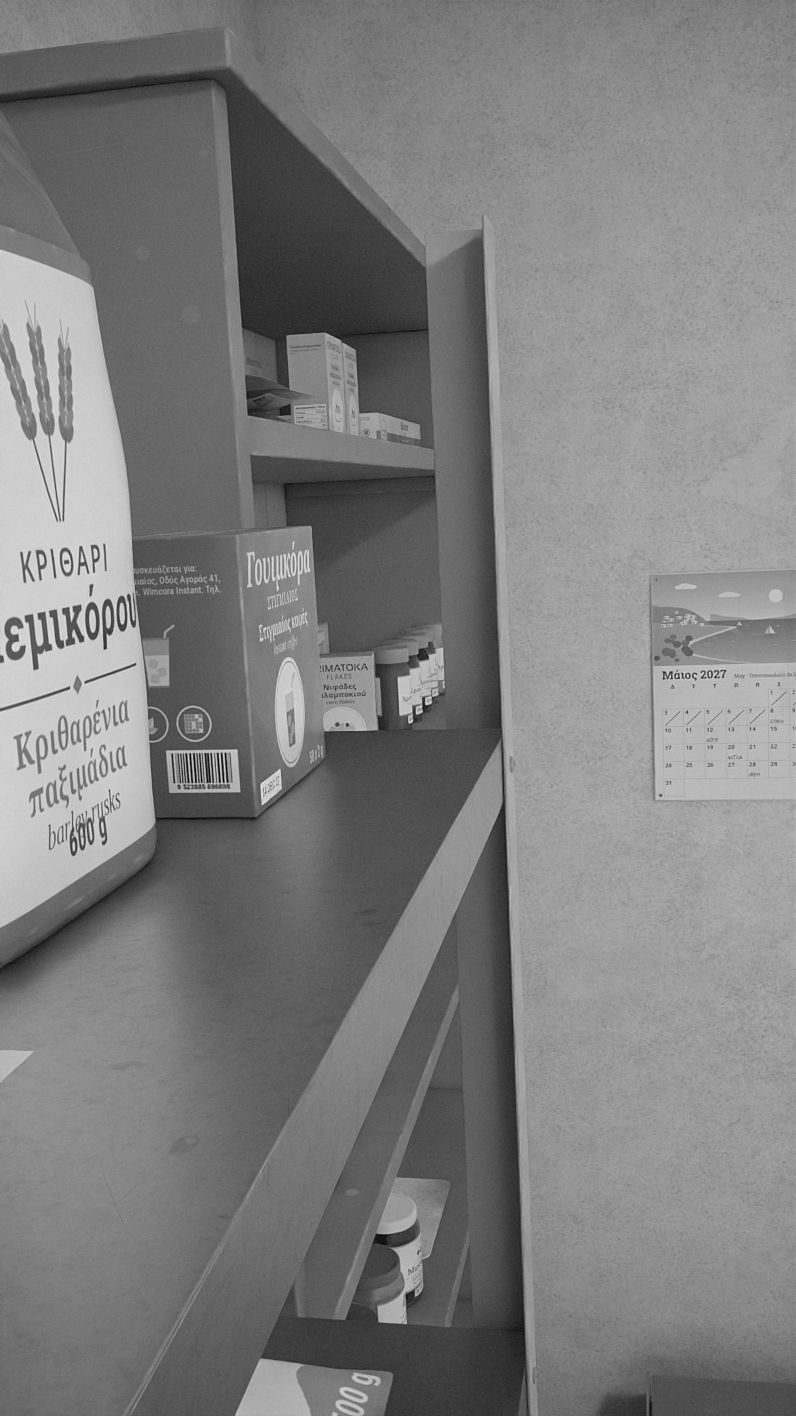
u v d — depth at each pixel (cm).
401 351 185.6
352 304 157.8
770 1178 202.9
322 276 137.3
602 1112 206.0
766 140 178.6
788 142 178.1
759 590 188.2
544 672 196.1
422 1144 185.6
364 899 41.7
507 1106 74.6
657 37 178.8
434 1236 161.9
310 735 61.9
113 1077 29.4
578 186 183.8
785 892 195.1
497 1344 75.6
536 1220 211.0
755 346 183.2
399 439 168.1
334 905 41.2
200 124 72.6
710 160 180.2
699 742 193.3
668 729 193.8
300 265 130.3
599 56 180.5
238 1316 23.5
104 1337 20.2
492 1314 76.9
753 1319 207.3
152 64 71.4
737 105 178.5
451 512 69.6
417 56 184.7
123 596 44.4
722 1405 191.8
